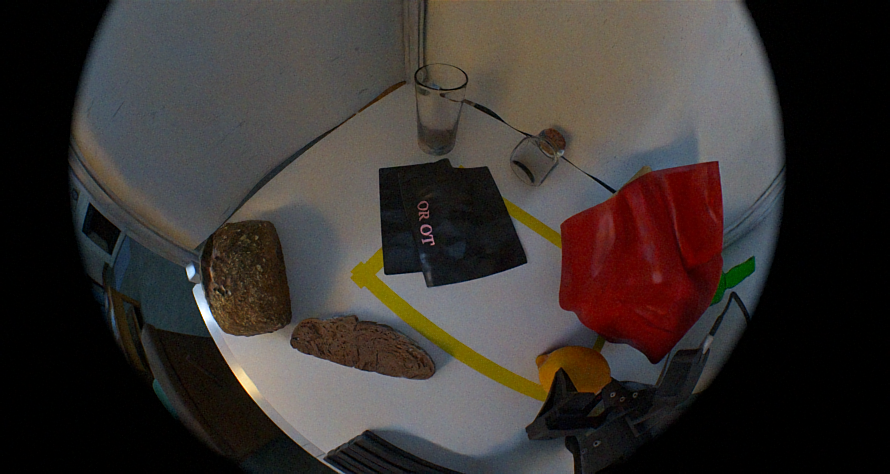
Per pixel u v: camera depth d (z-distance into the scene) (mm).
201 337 439
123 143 72
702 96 120
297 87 303
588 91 274
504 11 288
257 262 194
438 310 231
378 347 191
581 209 314
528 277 254
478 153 380
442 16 362
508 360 187
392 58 447
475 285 251
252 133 278
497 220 301
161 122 127
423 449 102
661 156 227
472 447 101
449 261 251
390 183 337
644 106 211
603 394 87
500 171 358
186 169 185
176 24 91
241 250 188
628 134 257
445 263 250
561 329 203
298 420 107
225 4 135
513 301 235
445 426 129
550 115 359
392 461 74
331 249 273
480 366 185
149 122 108
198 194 215
